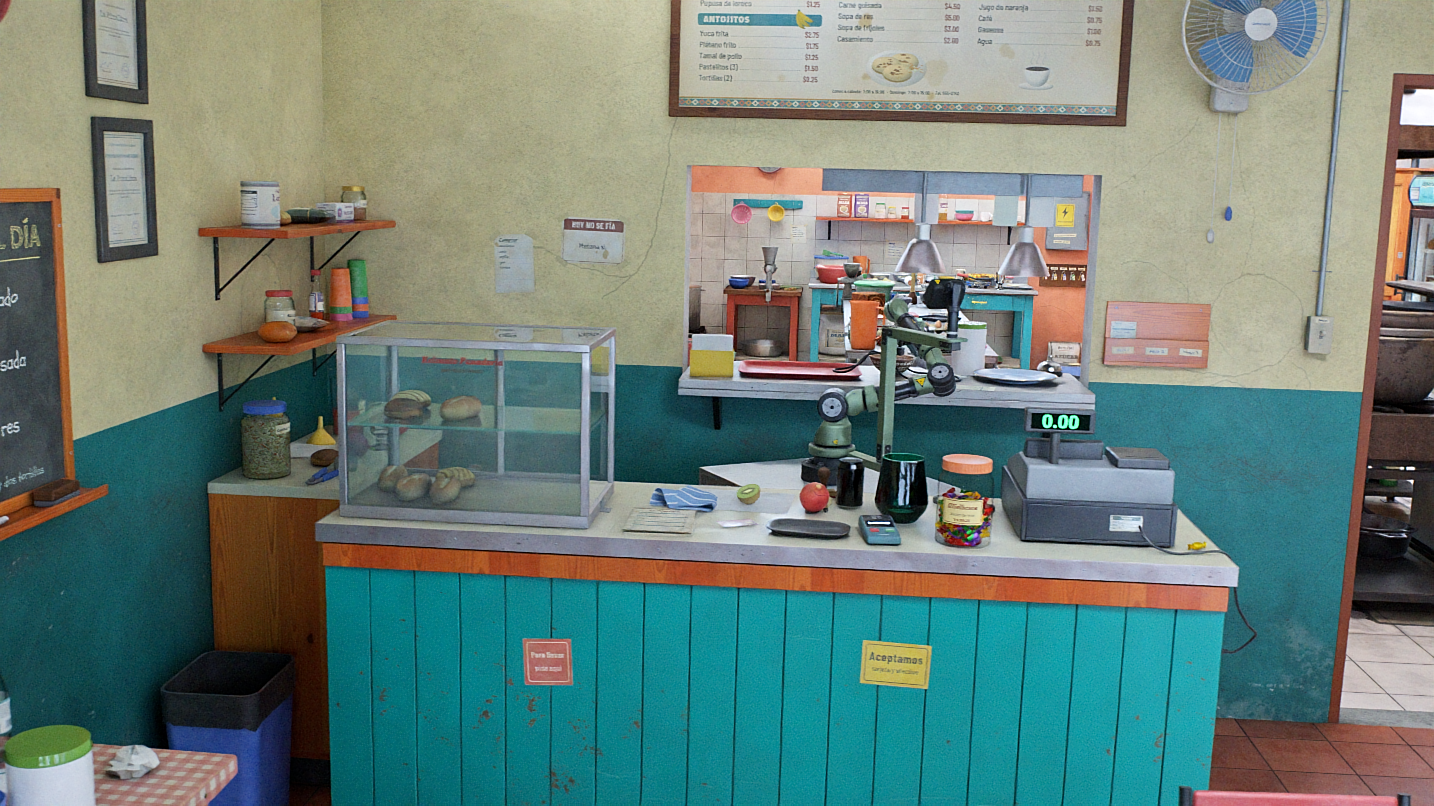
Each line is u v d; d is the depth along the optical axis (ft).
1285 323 13.730
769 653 9.814
